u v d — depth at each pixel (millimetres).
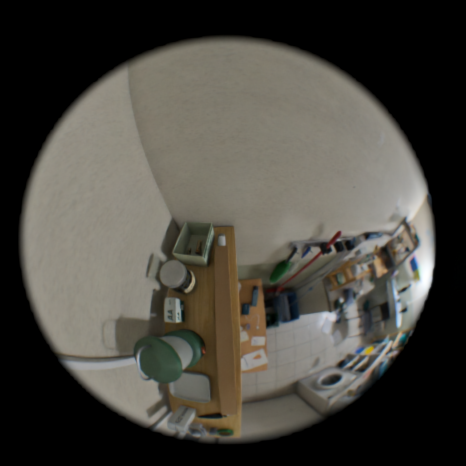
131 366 85
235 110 145
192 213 391
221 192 328
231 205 369
